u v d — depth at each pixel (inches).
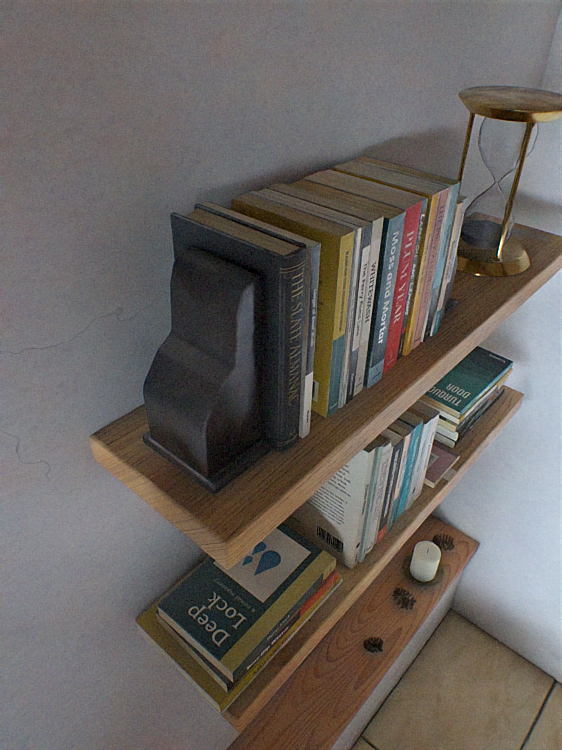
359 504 29.02
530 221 46.68
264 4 20.13
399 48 27.13
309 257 17.67
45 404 20.03
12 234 16.69
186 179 20.71
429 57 29.36
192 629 26.26
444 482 37.45
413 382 25.03
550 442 54.71
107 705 31.52
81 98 16.59
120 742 34.42
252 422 20.33
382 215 20.06
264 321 18.53
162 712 37.03
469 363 42.57
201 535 19.13
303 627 29.43
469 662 69.87
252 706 26.44
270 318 18.28
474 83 34.05
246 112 21.56
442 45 29.80
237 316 17.32
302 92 23.39
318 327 21.01
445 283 26.43
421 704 65.93
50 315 18.74
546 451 55.44
